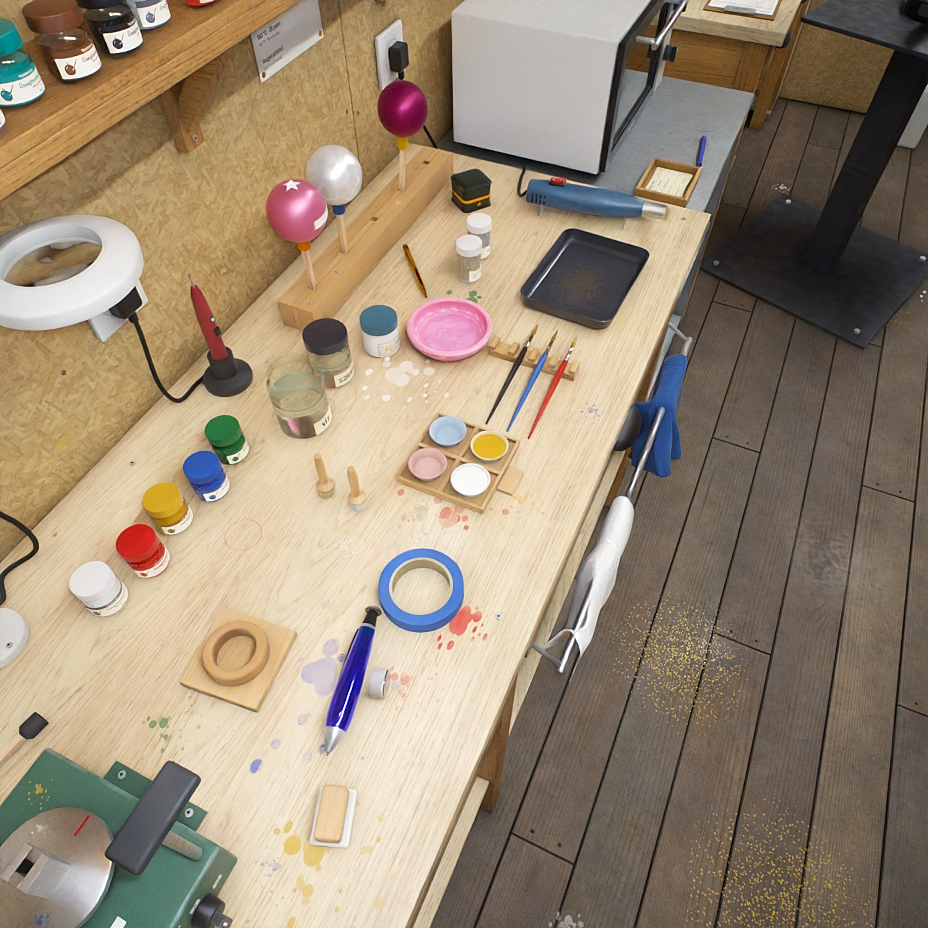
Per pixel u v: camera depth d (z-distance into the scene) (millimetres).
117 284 624
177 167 874
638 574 1774
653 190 1371
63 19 565
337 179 957
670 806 1450
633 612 1711
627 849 1403
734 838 1414
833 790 1465
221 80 893
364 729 705
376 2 1141
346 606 787
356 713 715
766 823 1429
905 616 1700
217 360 956
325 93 1098
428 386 990
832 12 1888
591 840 1413
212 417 958
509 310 1086
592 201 1191
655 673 1620
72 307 605
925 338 2283
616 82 1253
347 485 888
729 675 1615
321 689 730
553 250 1151
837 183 2257
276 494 880
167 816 492
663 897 1353
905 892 1354
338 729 683
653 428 1200
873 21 1851
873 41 1795
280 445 928
